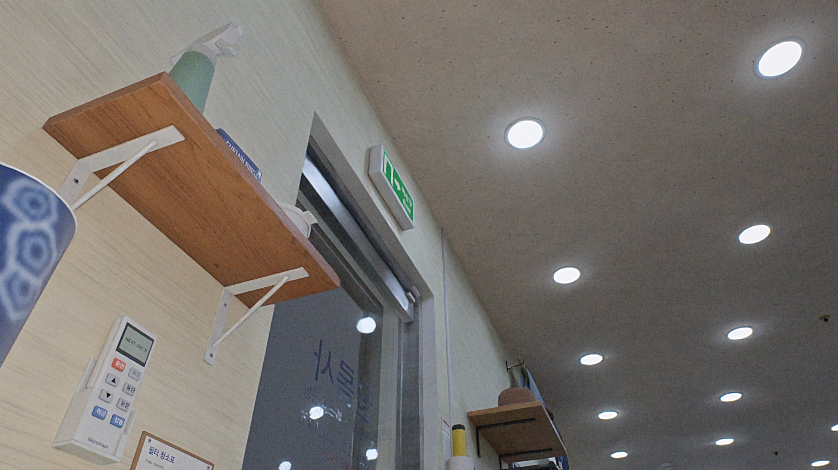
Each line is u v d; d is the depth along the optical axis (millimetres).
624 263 2727
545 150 2154
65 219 489
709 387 3851
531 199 2368
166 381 728
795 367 3622
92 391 589
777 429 4482
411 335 1979
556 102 1979
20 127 615
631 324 3181
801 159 2201
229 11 1132
